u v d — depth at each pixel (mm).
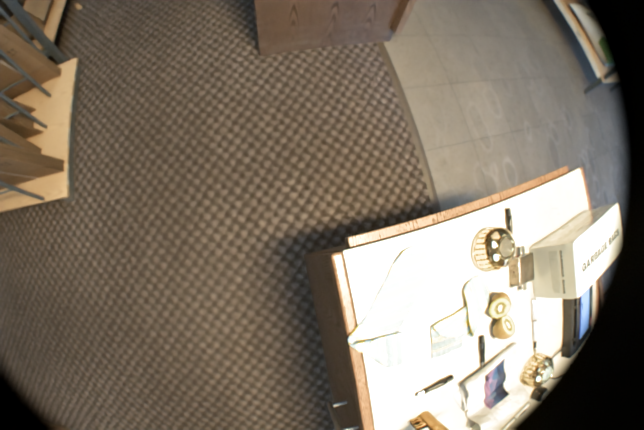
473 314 392
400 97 1344
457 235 442
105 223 1195
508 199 456
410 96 1349
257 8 1083
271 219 1206
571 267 309
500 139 1298
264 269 1156
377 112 1325
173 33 1446
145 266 1152
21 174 999
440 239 441
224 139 1291
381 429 355
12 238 1158
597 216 340
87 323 1071
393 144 1286
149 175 1251
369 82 1365
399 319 407
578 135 1318
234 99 1340
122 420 938
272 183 1243
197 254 1169
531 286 411
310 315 1108
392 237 467
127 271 1144
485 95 1362
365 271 431
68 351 1023
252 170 1257
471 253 432
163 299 1118
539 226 440
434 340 395
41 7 1157
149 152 1278
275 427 966
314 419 977
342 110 1326
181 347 1065
